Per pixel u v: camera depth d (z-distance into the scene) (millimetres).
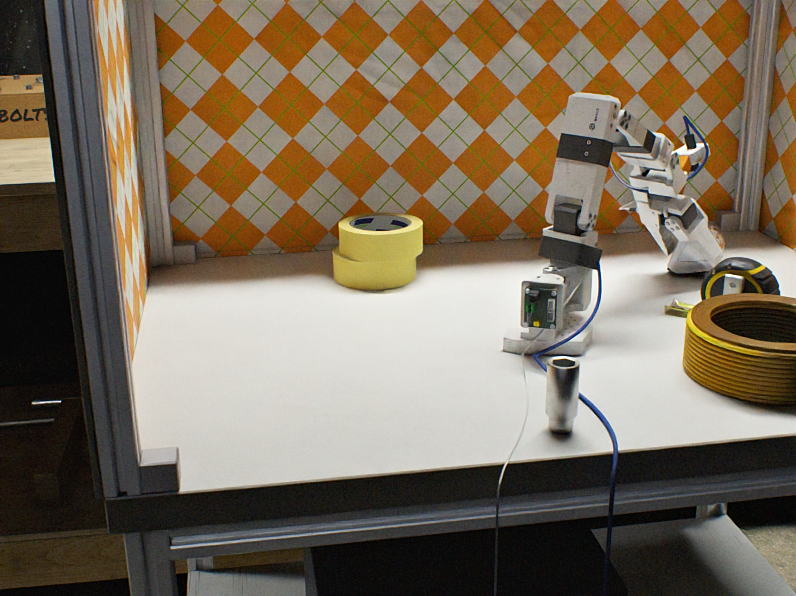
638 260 1361
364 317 1169
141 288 1204
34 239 1468
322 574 1137
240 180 1372
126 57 1200
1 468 1826
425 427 903
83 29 677
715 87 1441
